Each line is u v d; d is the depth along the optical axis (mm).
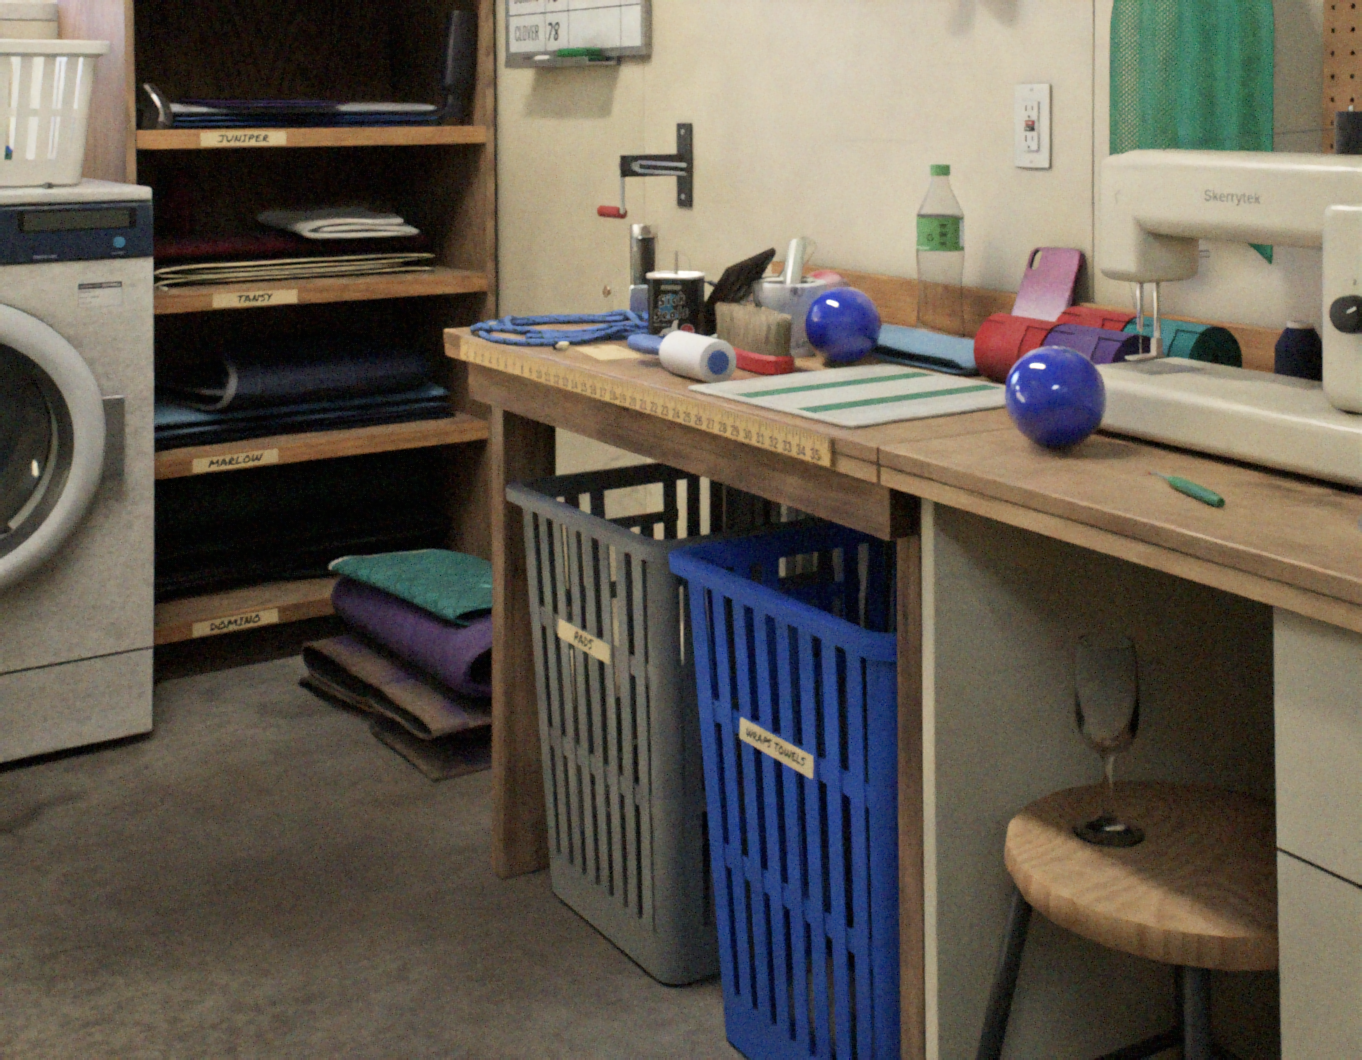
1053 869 1605
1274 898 1556
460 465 4013
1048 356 1713
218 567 3761
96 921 2563
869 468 1763
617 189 3431
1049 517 1546
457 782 3028
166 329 4053
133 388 3201
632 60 3371
